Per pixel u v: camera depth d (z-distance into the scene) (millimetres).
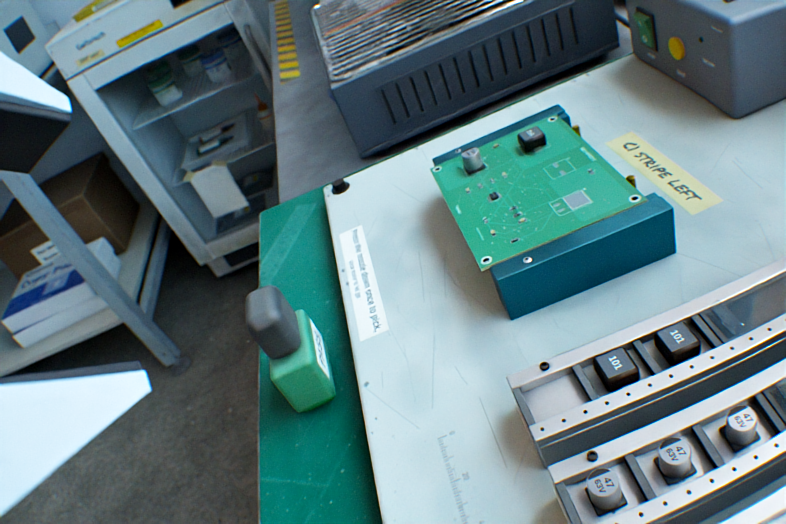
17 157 105
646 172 312
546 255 252
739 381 203
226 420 1379
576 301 263
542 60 515
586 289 265
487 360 256
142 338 1482
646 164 316
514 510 203
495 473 216
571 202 272
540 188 289
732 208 271
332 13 713
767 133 300
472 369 255
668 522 168
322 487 254
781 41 290
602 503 172
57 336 1536
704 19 301
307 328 286
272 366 272
